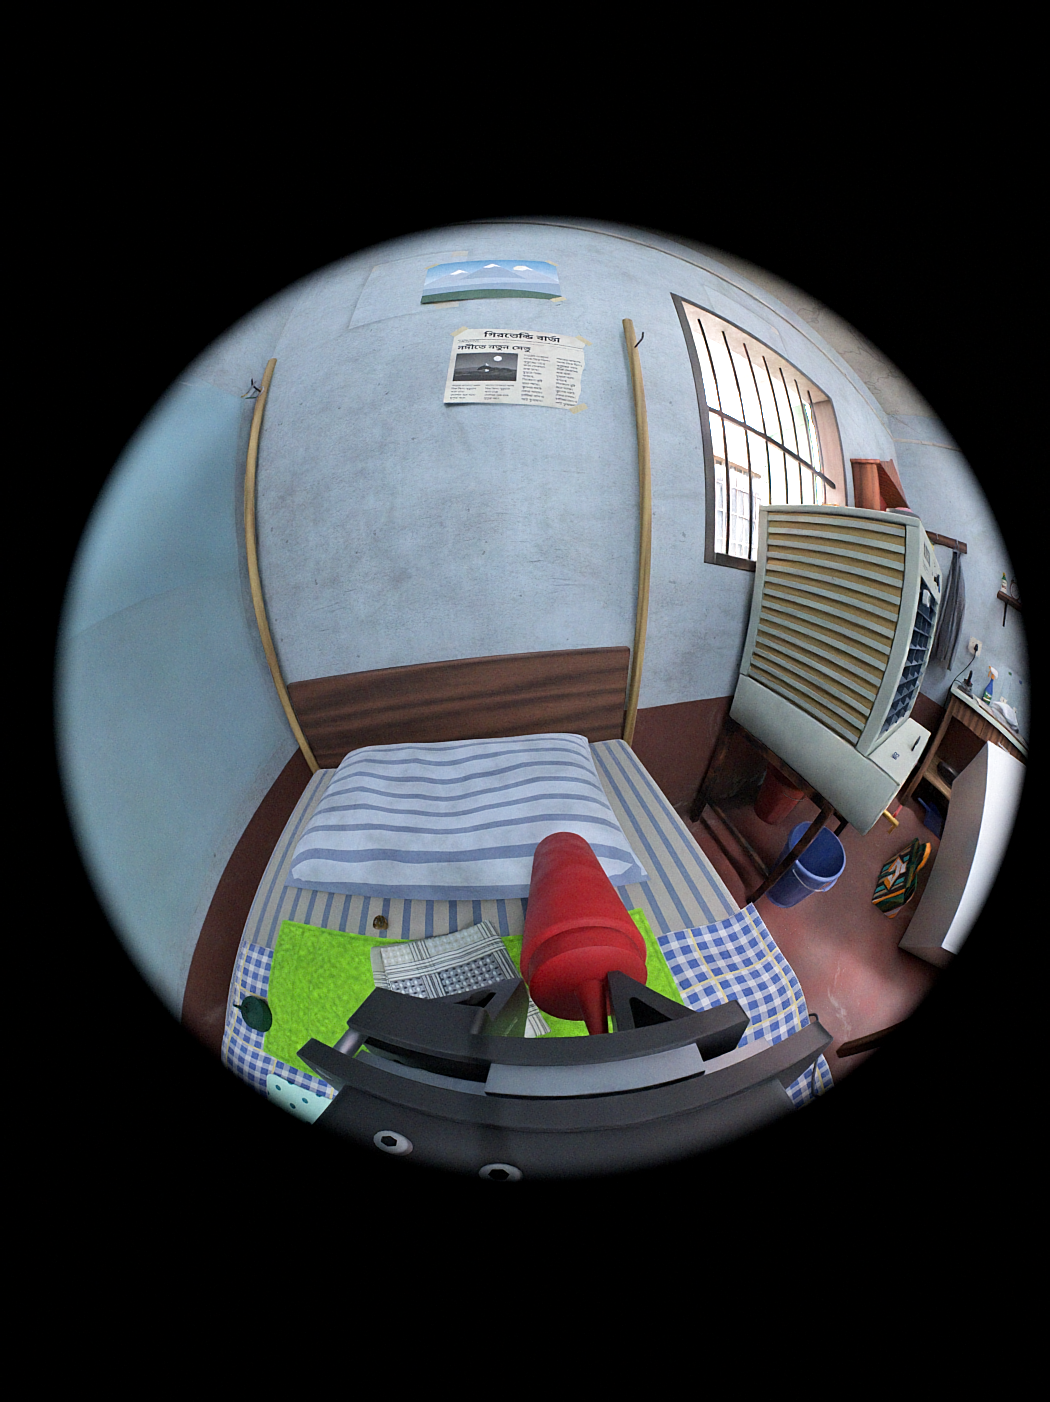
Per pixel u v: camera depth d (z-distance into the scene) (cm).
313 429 30.5
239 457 23.9
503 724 66.2
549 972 7.5
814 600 45.0
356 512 43.4
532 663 60.9
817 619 45.2
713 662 75.6
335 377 24.5
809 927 48.0
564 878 13.8
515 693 63.3
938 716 63.2
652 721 80.5
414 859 31.6
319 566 46.2
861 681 35.7
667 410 41.7
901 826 60.3
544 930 9.2
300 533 41.6
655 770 90.4
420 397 34.0
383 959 22.8
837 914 46.3
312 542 43.4
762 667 65.4
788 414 56.3
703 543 59.2
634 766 61.2
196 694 27.3
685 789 99.5
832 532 34.4
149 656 15.6
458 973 23.2
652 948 26.5
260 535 38.2
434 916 31.9
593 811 39.3
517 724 66.9
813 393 33.5
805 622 49.0
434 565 52.4
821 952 37.6
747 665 71.0
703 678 77.4
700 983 20.6
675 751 88.4
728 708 85.2
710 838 93.6
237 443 20.9
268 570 42.6
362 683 55.3
